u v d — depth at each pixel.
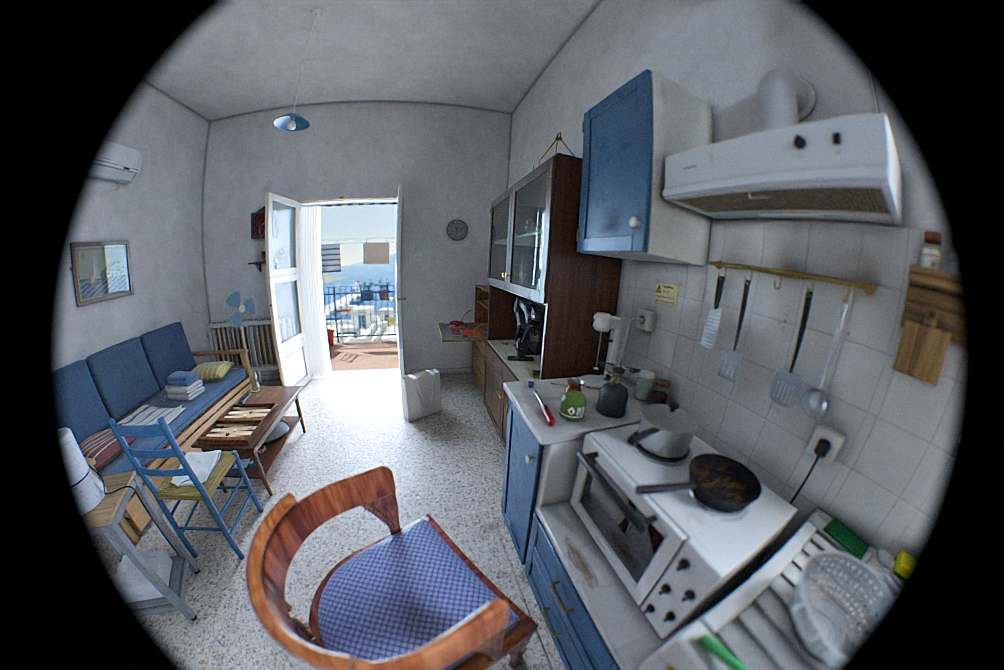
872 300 0.367
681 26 0.655
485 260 3.321
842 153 0.251
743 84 0.548
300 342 2.817
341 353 4.097
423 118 2.577
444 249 3.145
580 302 1.350
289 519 0.551
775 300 0.639
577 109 1.547
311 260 2.809
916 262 0.248
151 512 0.582
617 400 0.977
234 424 1.364
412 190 2.829
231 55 0.994
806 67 0.337
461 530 1.420
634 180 0.785
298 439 1.983
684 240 0.822
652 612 0.503
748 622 0.278
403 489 1.676
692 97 0.666
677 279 1.018
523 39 1.511
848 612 0.192
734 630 0.273
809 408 0.519
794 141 0.327
